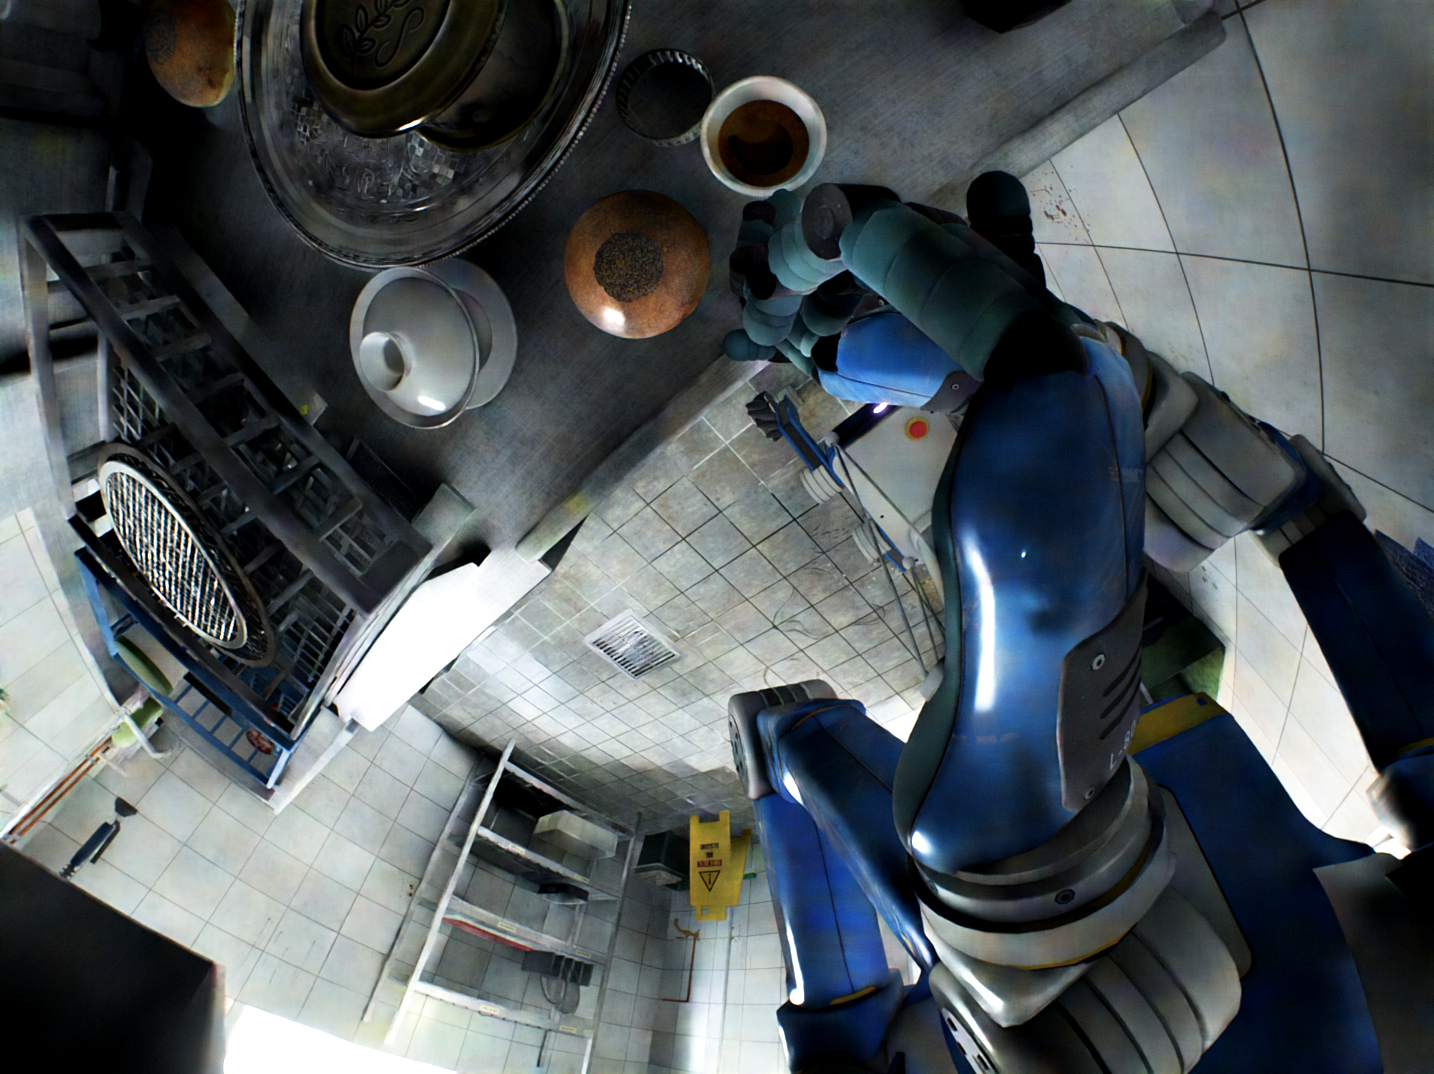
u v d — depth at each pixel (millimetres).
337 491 362
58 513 392
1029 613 63
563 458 340
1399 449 227
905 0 170
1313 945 110
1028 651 65
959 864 76
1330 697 443
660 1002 2048
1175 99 267
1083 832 68
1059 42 166
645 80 207
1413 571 201
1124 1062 52
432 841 1842
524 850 1852
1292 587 231
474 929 1486
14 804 504
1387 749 134
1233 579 674
